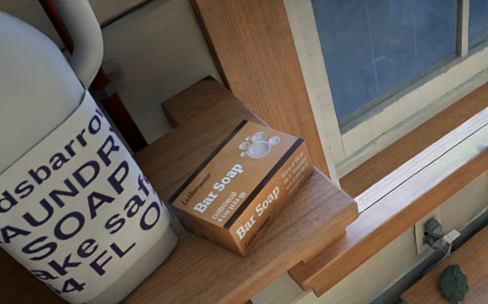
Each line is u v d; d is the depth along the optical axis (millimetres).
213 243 371
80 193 272
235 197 347
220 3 417
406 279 1116
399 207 829
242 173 359
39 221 258
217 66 470
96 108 265
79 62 267
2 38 201
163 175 408
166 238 353
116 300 339
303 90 555
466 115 935
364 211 827
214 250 368
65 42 330
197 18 424
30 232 258
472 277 1076
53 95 231
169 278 357
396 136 895
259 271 359
